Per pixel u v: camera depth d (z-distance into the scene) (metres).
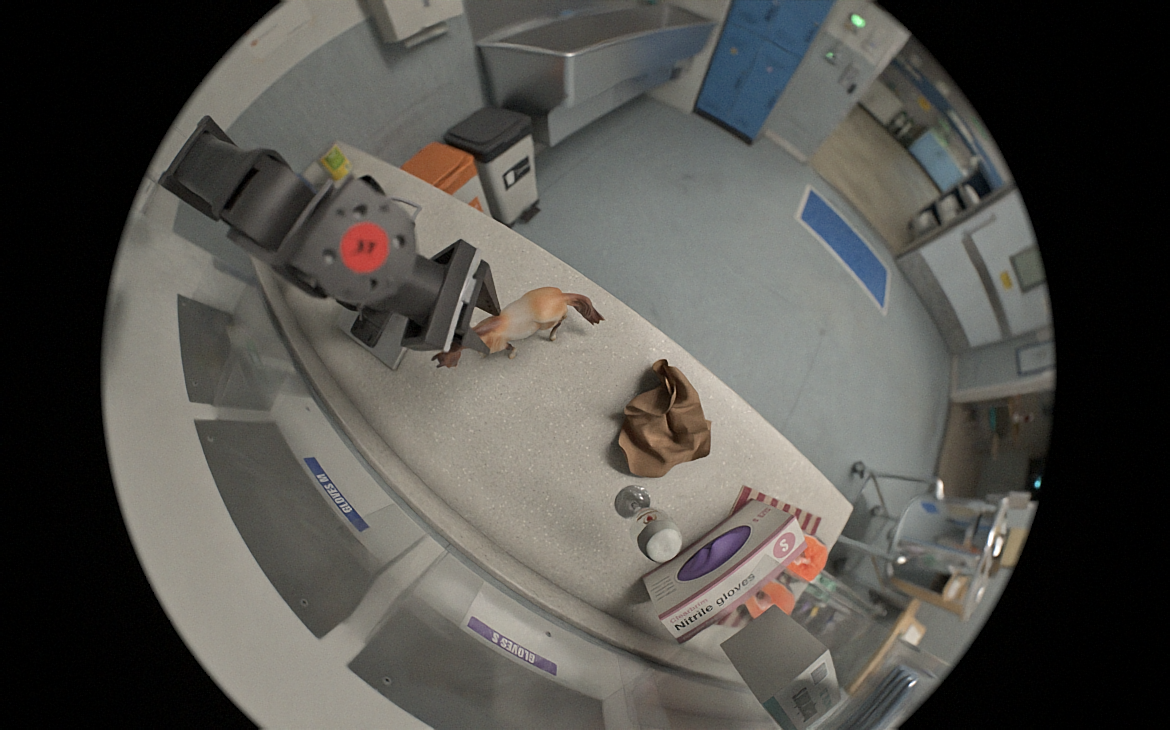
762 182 1.622
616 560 0.409
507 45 0.614
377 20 0.294
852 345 1.433
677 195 1.555
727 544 0.343
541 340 0.463
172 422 0.082
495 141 0.894
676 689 0.245
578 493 0.427
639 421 0.415
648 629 0.385
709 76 1.300
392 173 0.527
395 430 0.434
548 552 0.410
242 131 0.248
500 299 0.473
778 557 0.290
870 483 1.282
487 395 0.447
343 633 0.112
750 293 1.457
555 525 0.418
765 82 1.076
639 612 0.392
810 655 0.129
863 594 1.128
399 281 0.131
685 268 1.467
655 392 0.390
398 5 0.263
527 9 0.597
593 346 0.463
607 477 0.431
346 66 0.376
